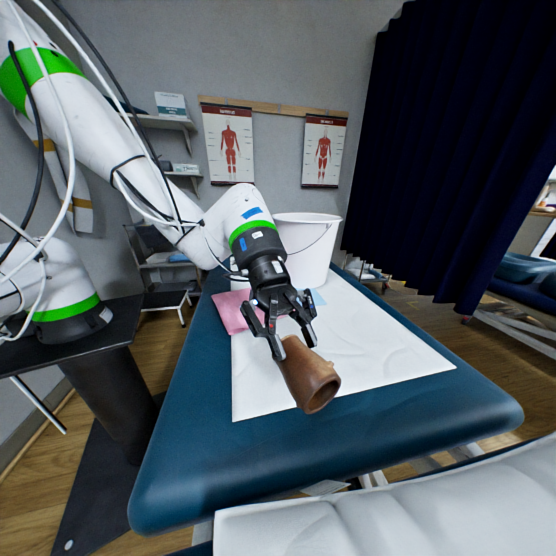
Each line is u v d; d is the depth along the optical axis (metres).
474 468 0.220
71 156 0.303
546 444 0.261
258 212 0.352
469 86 1.004
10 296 0.364
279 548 0.162
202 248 0.412
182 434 0.301
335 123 1.798
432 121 1.178
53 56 0.292
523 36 0.773
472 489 0.189
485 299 2.175
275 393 0.363
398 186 1.454
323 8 1.478
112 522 0.661
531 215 2.396
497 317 1.565
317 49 1.575
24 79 0.274
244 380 0.386
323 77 1.663
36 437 0.881
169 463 0.269
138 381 0.689
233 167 1.791
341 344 0.483
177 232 0.389
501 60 0.867
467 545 0.150
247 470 0.265
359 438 0.302
